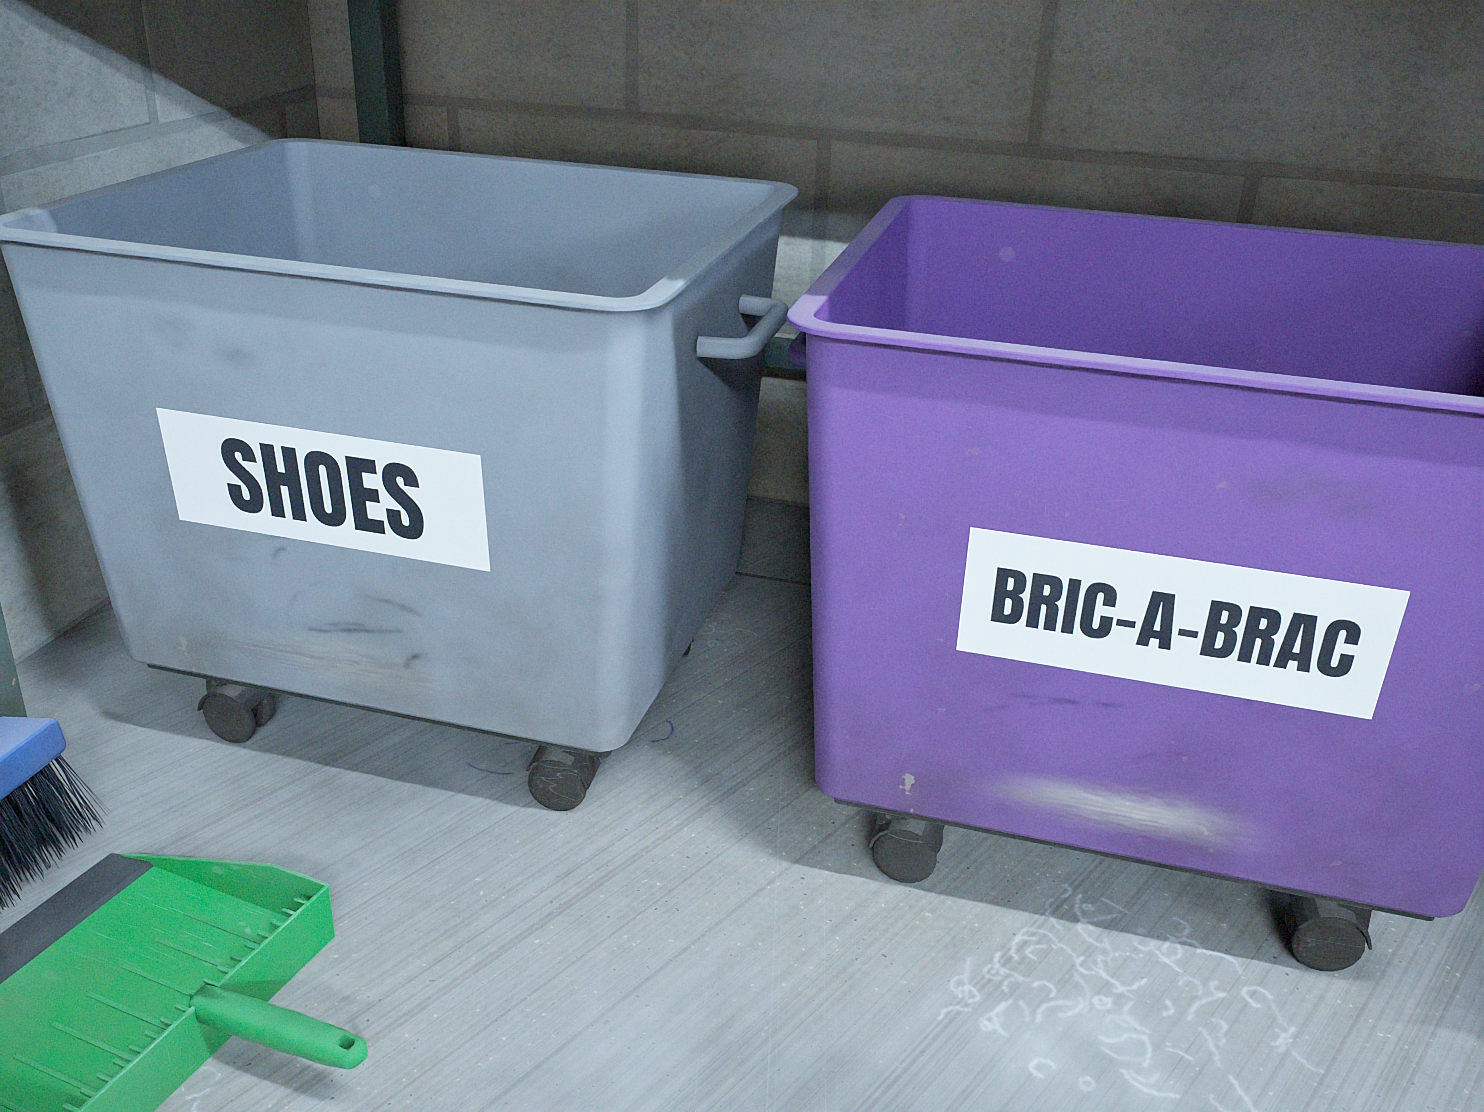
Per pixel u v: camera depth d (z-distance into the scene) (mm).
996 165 1473
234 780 1165
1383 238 1095
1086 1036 939
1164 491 826
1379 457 781
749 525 1655
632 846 1104
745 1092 886
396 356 933
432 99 1619
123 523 1078
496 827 1120
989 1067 911
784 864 1091
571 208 1264
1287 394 778
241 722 1196
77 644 1355
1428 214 1378
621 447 923
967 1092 892
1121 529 846
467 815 1133
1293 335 1133
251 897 1021
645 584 1020
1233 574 839
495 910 1032
